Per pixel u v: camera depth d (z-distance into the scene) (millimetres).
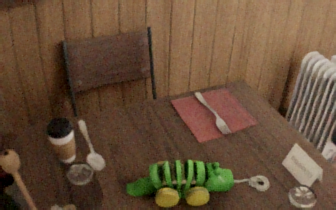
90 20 1112
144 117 873
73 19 1074
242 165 765
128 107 901
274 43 1673
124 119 856
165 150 779
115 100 1365
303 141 860
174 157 763
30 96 1132
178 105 931
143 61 1224
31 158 682
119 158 736
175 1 1254
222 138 839
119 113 874
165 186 627
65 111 1259
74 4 1045
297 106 1773
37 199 588
